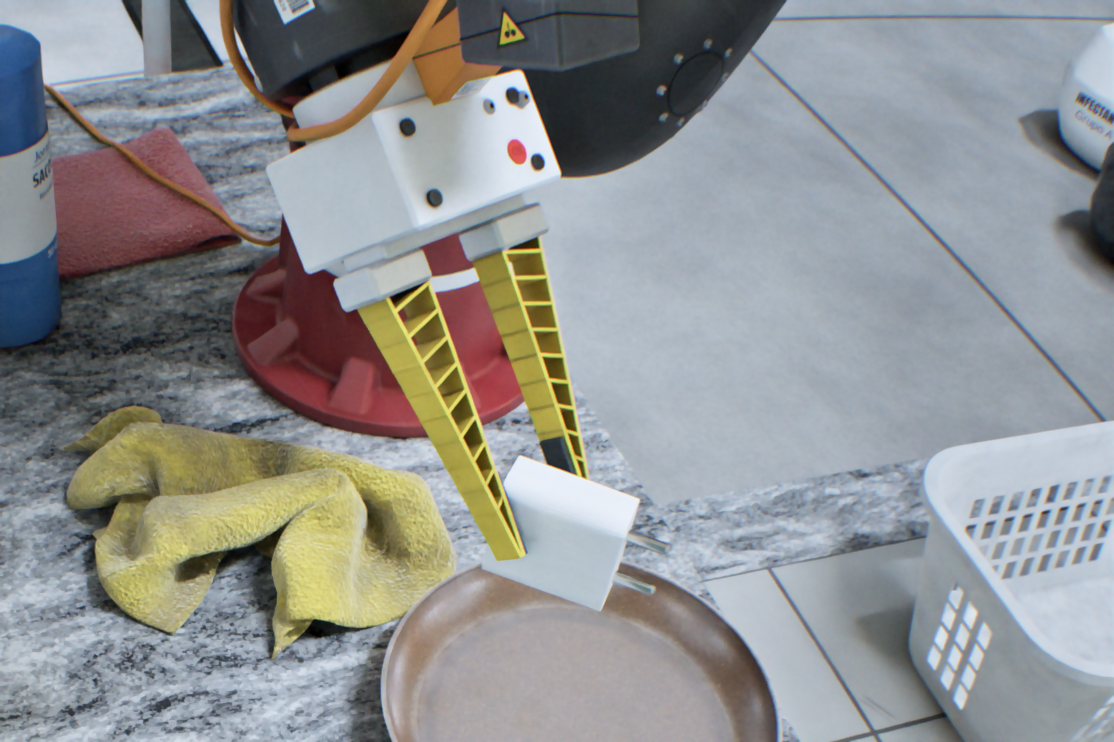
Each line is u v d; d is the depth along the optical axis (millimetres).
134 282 1021
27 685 802
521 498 546
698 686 798
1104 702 1687
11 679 805
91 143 1135
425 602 803
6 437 922
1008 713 1750
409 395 533
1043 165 2788
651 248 2519
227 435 878
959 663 1818
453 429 528
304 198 520
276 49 493
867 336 2387
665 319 2393
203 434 866
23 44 837
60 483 897
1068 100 2732
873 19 3157
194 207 1058
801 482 2158
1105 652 1960
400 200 486
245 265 1034
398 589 844
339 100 495
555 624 824
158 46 2423
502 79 508
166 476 848
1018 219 2648
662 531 878
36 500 888
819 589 2026
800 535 2090
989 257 2558
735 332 2378
